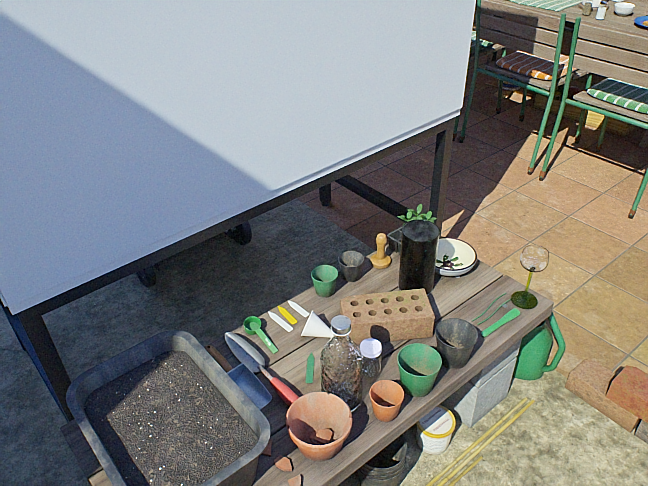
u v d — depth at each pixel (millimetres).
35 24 1012
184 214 1411
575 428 1788
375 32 1548
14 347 2121
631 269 2385
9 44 1000
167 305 2281
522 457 1713
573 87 3613
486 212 2744
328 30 1441
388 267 1729
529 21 2671
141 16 1125
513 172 3034
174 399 1224
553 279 2347
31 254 1202
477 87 3953
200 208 1435
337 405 1250
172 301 2299
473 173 3036
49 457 1753
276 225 2701
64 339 2147
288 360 1447
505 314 1547
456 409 1803
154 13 1139
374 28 1539
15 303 1229
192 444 1137
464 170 3063
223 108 1345
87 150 1178
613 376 1850
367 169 3097
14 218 1144
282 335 1517
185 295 2326
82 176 1196
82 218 1240
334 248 2549
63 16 1035
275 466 1215
